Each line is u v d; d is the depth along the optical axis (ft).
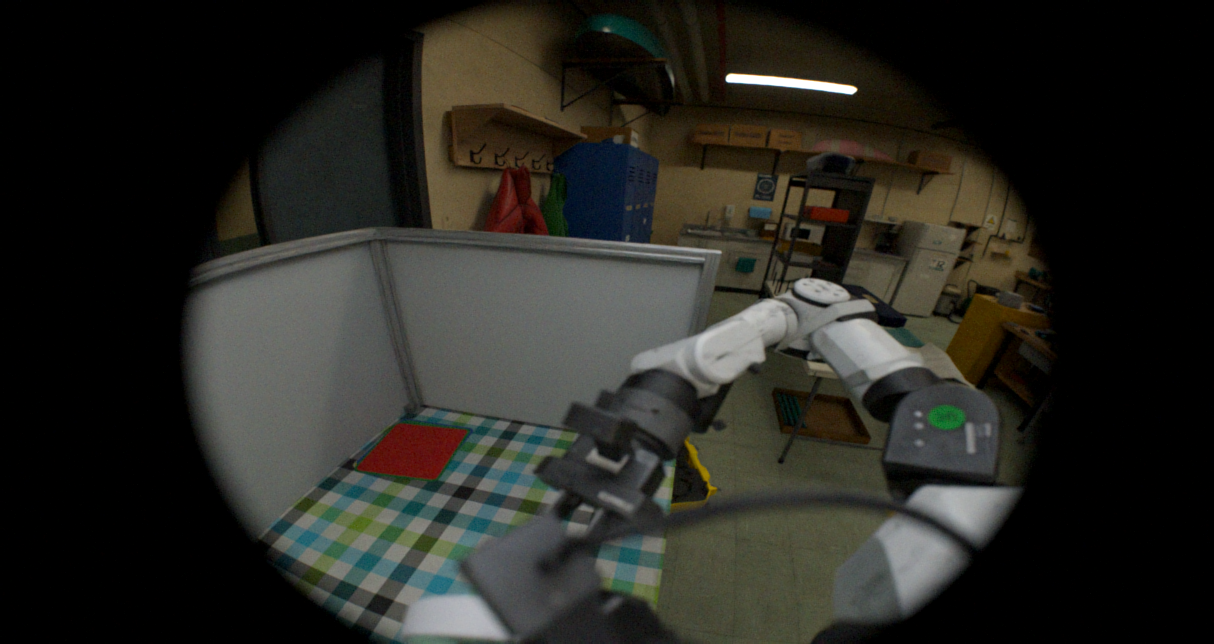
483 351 3.394
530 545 0.457
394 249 3.016
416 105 3.723
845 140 13.570
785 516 5.284
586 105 8.436
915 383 1.200
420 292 3.189
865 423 7.685
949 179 14.111
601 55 7.506
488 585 0.402
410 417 3.691
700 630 3.664
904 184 14.753
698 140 14.698
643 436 1.093
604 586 2.189
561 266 2.831
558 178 6.900
